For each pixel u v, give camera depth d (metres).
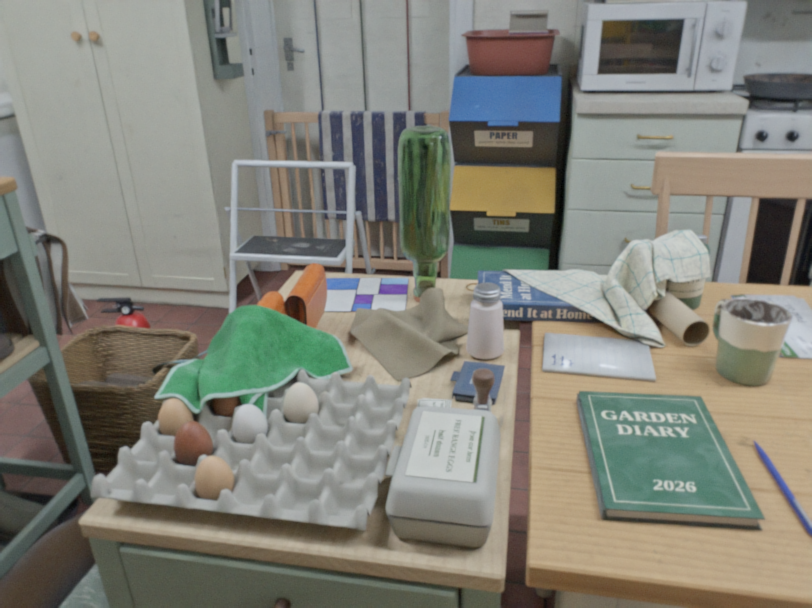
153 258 2.803
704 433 0.753
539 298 1.058
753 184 1.368
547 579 0.611
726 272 2.185
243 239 2.918
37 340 1.546
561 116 2.676
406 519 0.641
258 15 2.804
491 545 0.655
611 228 2.226
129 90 2.505
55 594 1.388
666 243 1.036
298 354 0.932
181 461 0.740
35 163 2.707
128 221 2.745
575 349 0.952
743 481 0.679
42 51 2.504
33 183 2.873
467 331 1.048
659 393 0.857
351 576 0.660
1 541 1.642
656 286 1.009
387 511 0.647
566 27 2.536
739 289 1.142
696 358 0.935
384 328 1.007
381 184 2.942
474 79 2.294
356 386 0.880
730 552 0.615
